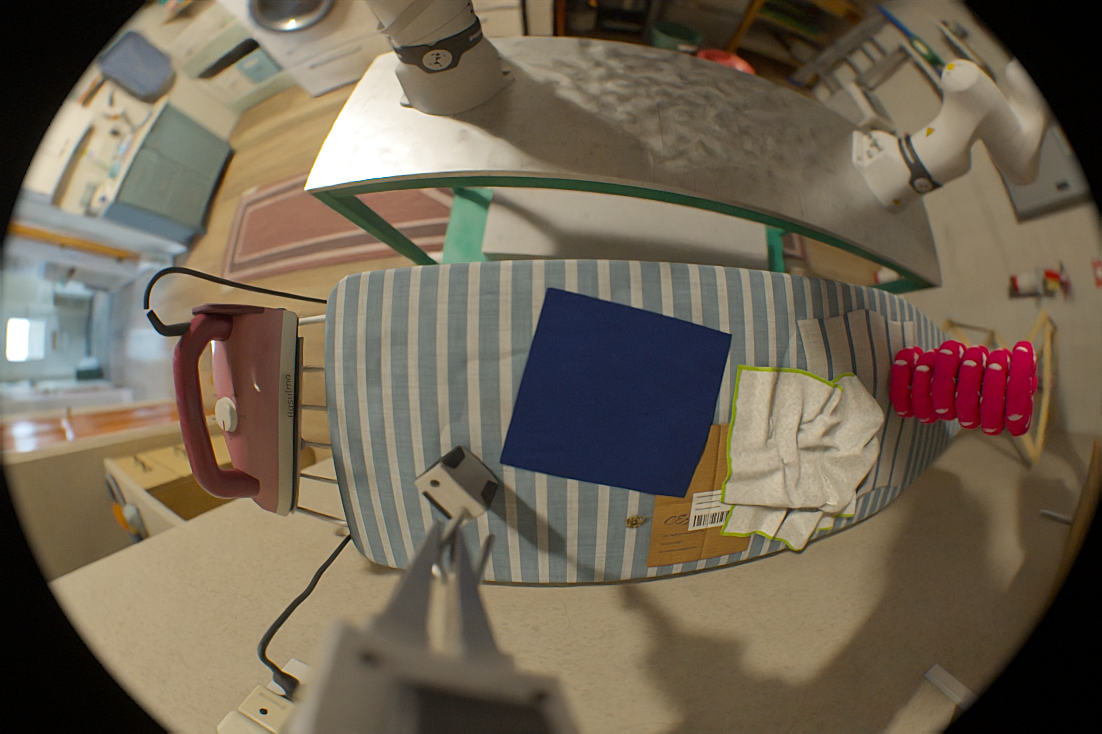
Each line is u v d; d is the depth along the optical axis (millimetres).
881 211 354
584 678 171
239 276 1159
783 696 93
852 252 396
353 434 290
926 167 211
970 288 587
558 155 354
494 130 354
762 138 354
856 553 258
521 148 354
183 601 101
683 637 212
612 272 290
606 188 386
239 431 225
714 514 286
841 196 354
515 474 290
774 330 290
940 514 230
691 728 91
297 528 371
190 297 1165
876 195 350
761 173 354
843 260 1165
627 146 354
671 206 908
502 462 288
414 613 86
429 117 354
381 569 323
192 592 125
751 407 286
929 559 159
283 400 273
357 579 288
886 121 675
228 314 218
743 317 290
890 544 238
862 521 328
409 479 290
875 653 84
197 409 175
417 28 184
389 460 290
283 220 1159
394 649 55
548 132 354
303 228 1159
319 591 242
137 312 1165
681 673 161
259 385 243
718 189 354
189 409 166
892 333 289
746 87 354
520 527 290
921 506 283
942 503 253
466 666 62
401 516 290
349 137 354
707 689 133
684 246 908
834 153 354
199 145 796
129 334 1164
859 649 102
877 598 157
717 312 290
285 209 1159
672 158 354
